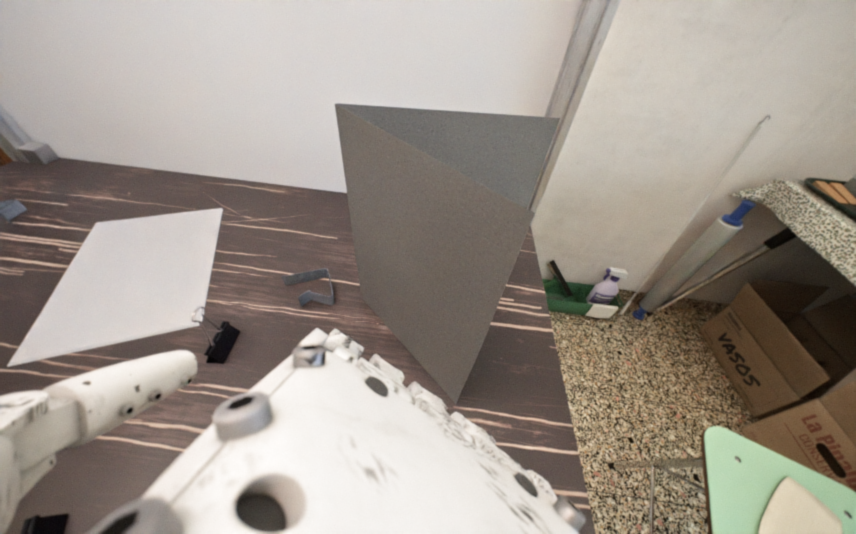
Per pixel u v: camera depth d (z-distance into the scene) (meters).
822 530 0.571
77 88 0.618
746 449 0.670
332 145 0.645
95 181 0.687
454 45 0.498
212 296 0.492
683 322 1.481
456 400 0.393
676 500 0.970
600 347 1.348
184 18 0.513
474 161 0.342
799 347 1.022
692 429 1.129
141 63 0.571
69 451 0.335
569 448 0.373
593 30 0.442
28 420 0.054
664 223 1.214
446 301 0.311
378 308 0.468
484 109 0.562
